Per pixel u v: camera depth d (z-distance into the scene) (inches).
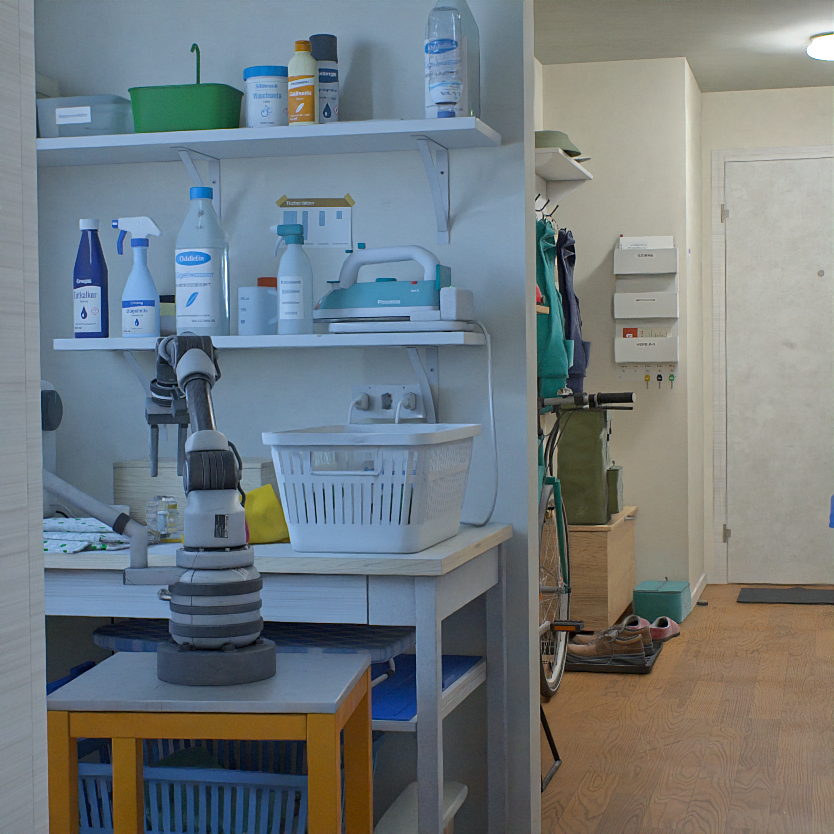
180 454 117.99
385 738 129.82
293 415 130.88
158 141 122.48
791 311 308.35
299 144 123.70
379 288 122.20
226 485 96.06
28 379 32.07
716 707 200.01
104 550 109.22
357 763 101.29
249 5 130.74
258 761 132.50
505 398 126.62
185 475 96.15
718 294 311.56
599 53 271.58
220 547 94.07
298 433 104.78
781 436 309.50
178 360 102.44
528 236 127.26
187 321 124.02
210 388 101.71
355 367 129.50
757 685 213.49
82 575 109.02
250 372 131.66
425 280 121.53
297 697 89.05
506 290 126.35
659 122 276.80
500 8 125.79
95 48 134.09
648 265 275.44
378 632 116.24
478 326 126.97
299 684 92.74
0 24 30.91
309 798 87.98
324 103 125.47
